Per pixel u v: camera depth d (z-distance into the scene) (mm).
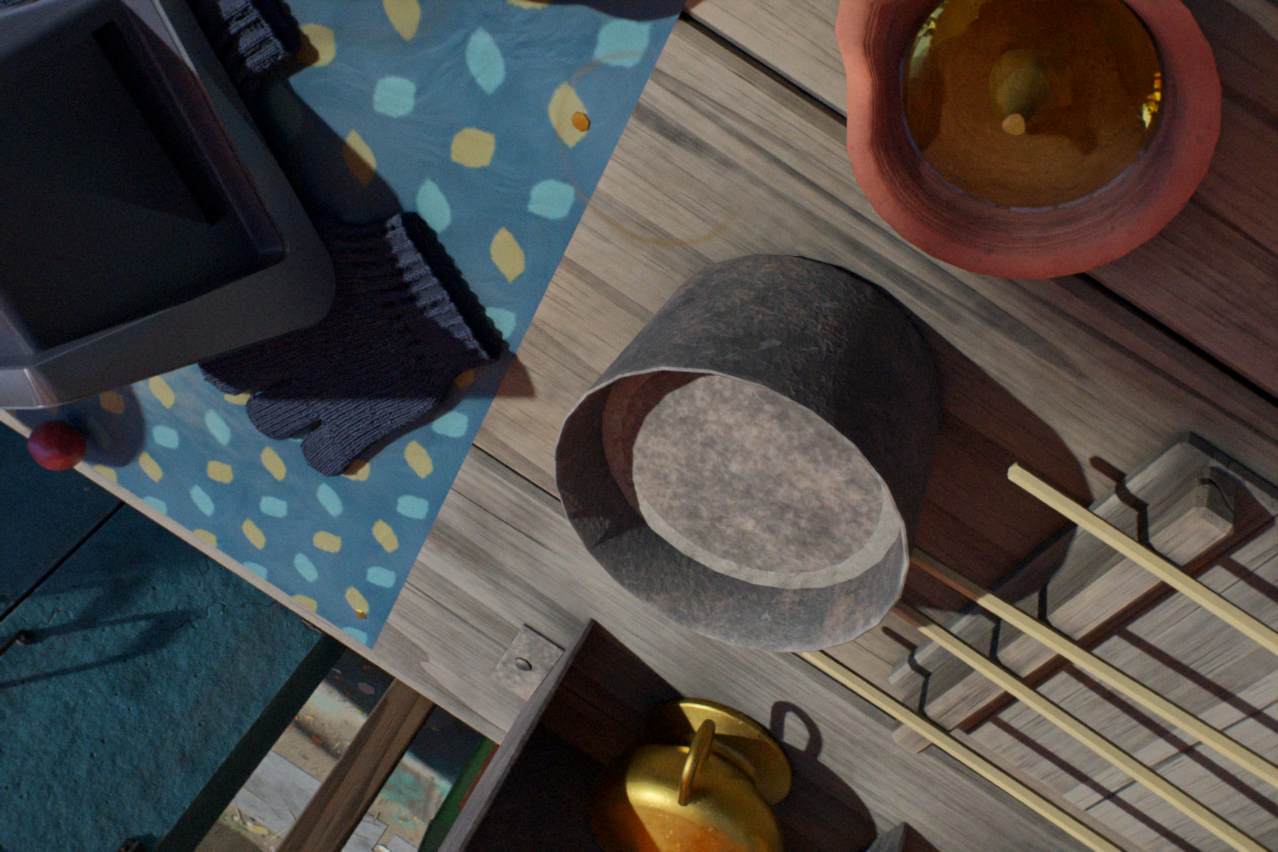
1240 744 343
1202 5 257
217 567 1848
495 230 376
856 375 301
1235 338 300
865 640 425
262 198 376
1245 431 315
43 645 1681
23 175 324
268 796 2889
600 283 372
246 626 1810
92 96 341
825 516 331
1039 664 358
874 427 294
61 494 1820
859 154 274
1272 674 351
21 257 324
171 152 377
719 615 355
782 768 485
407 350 414
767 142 319
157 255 359
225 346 363
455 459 455
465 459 453
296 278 386
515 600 497
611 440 346
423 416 439
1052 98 263
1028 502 358
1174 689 370
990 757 437
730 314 310
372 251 392
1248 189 277
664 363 294
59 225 333
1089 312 312
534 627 503
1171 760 390
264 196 375
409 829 2687
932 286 326
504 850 508
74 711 1645
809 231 331
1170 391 317
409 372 421
